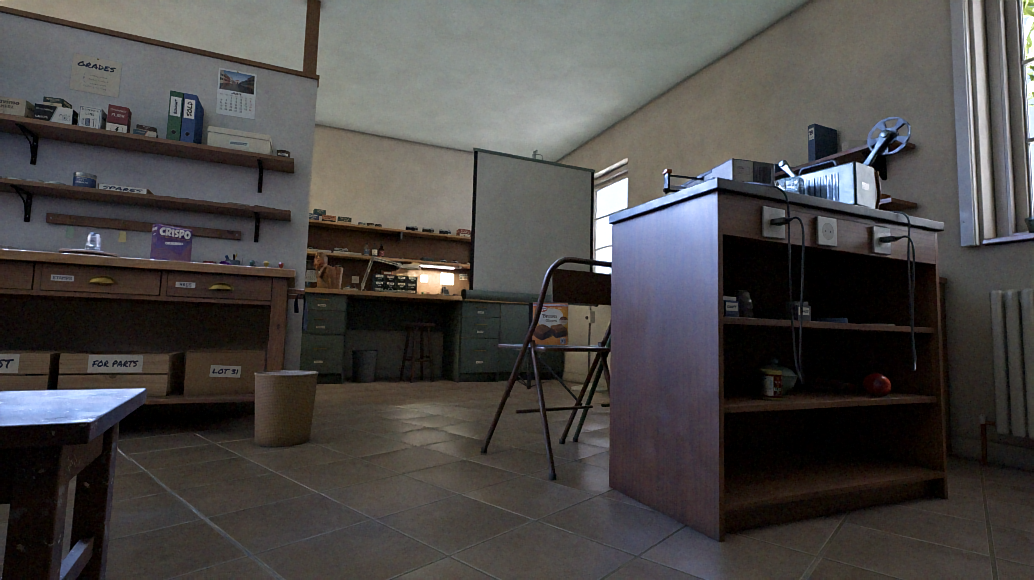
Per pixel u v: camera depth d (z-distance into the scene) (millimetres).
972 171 2268
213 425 2516
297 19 3423
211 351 2414
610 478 1670
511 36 3550
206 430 2392
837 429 1970
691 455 1342
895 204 2435
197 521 1280
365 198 5331
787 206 1360
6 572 563
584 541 1223
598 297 1894
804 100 3091
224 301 2321
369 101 4622
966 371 2269
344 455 1991
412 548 1156
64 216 2603
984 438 2125
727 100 3660
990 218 2270
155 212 2782
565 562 1107
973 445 2221
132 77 2778
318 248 5094
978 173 2272
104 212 2689
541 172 3769
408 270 5453
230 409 2858
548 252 3750
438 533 1247
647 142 4490
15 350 2333
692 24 3358
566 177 3855
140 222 2734
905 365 1765
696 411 1335
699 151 3890
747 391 1673
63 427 571
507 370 5351
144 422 2544
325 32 3564
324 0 3217
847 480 1508
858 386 1784
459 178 5777
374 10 3304
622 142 4846
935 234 1710
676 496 1385
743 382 1934
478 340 5097
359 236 5266
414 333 4954
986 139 2300
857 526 1378
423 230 5426
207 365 2403
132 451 1962
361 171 5332
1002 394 2055
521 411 1944
